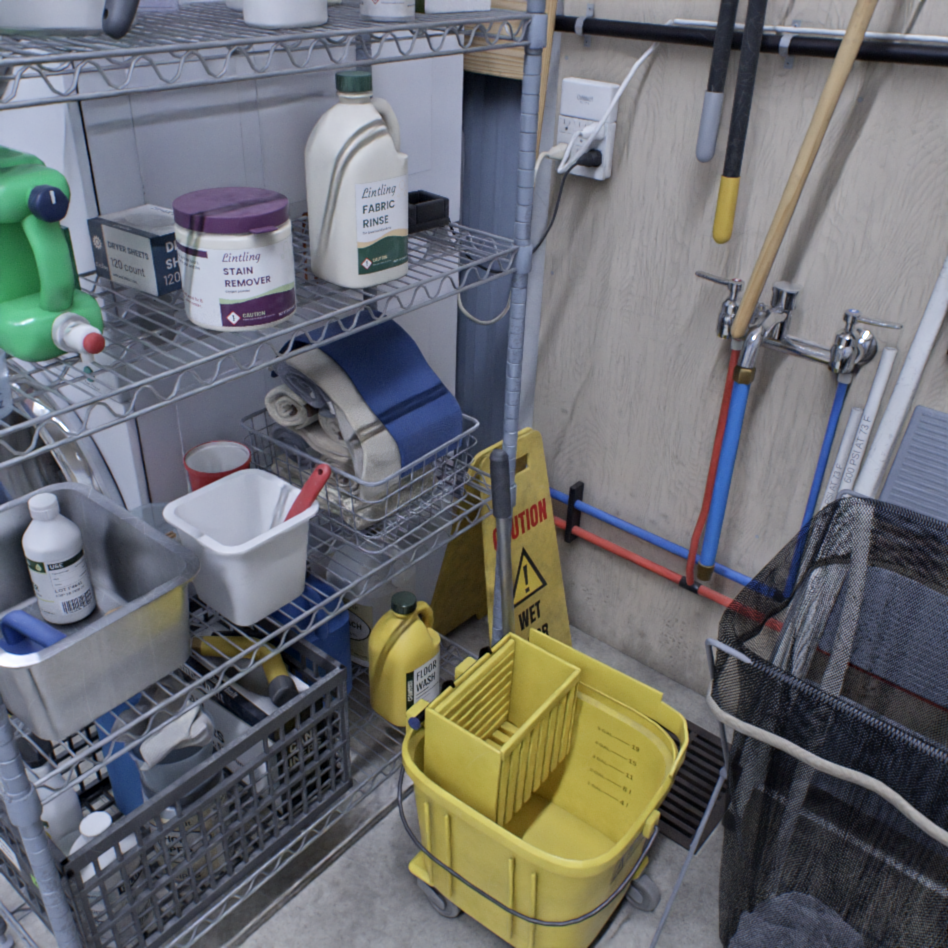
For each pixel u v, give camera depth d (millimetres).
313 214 1205
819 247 1557
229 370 1562
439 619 2132
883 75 1396
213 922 1421
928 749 905
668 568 2040
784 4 1446
